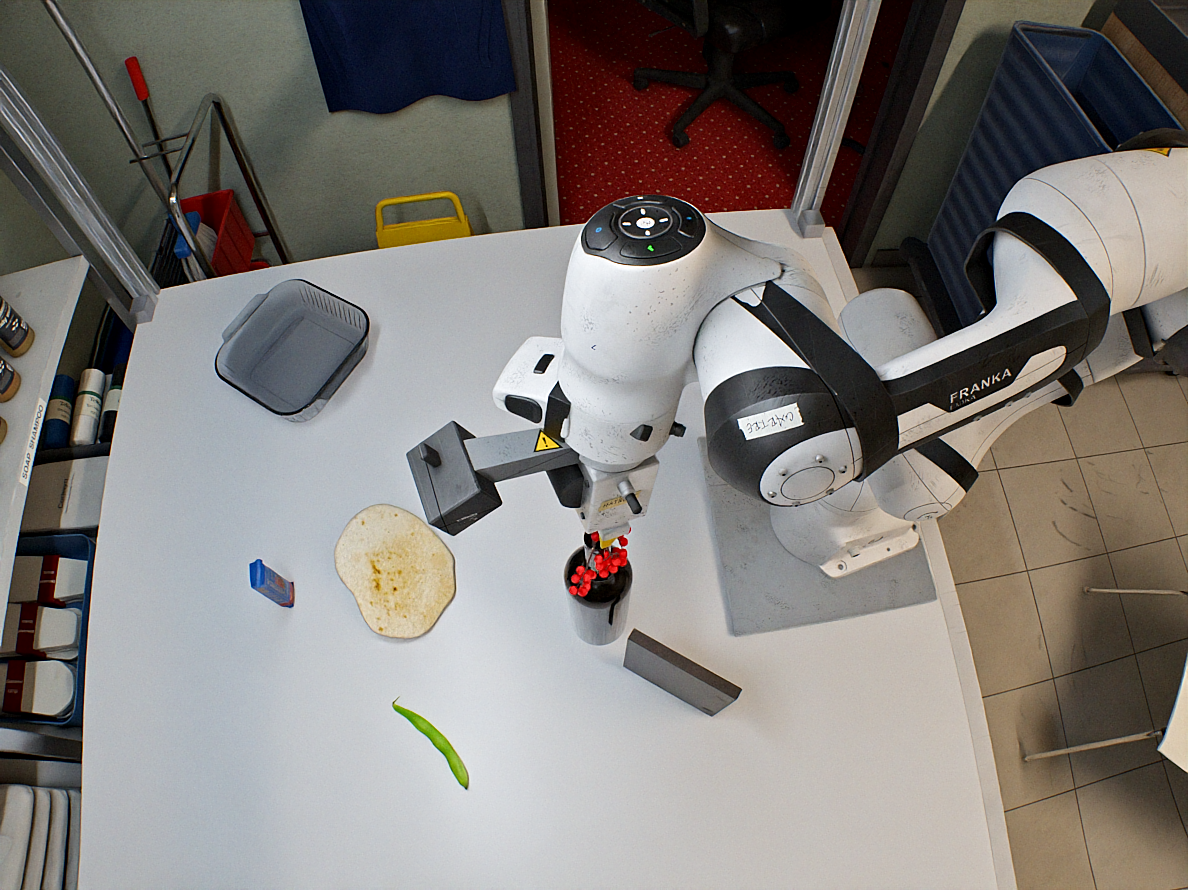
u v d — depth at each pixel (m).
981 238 0.433
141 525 1.039
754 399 0.385
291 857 0.824
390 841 0.839
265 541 1.027
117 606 0.978
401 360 1.163
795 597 0.963
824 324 0.398
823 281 1.222
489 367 1.153
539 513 1.042
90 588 1.123
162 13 1.158
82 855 0.803
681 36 2.746
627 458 0.514
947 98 1.569
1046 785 1.464
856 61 0.959
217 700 0.919
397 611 0.951
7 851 0.817
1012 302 0.377
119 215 1.620
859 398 0.375
